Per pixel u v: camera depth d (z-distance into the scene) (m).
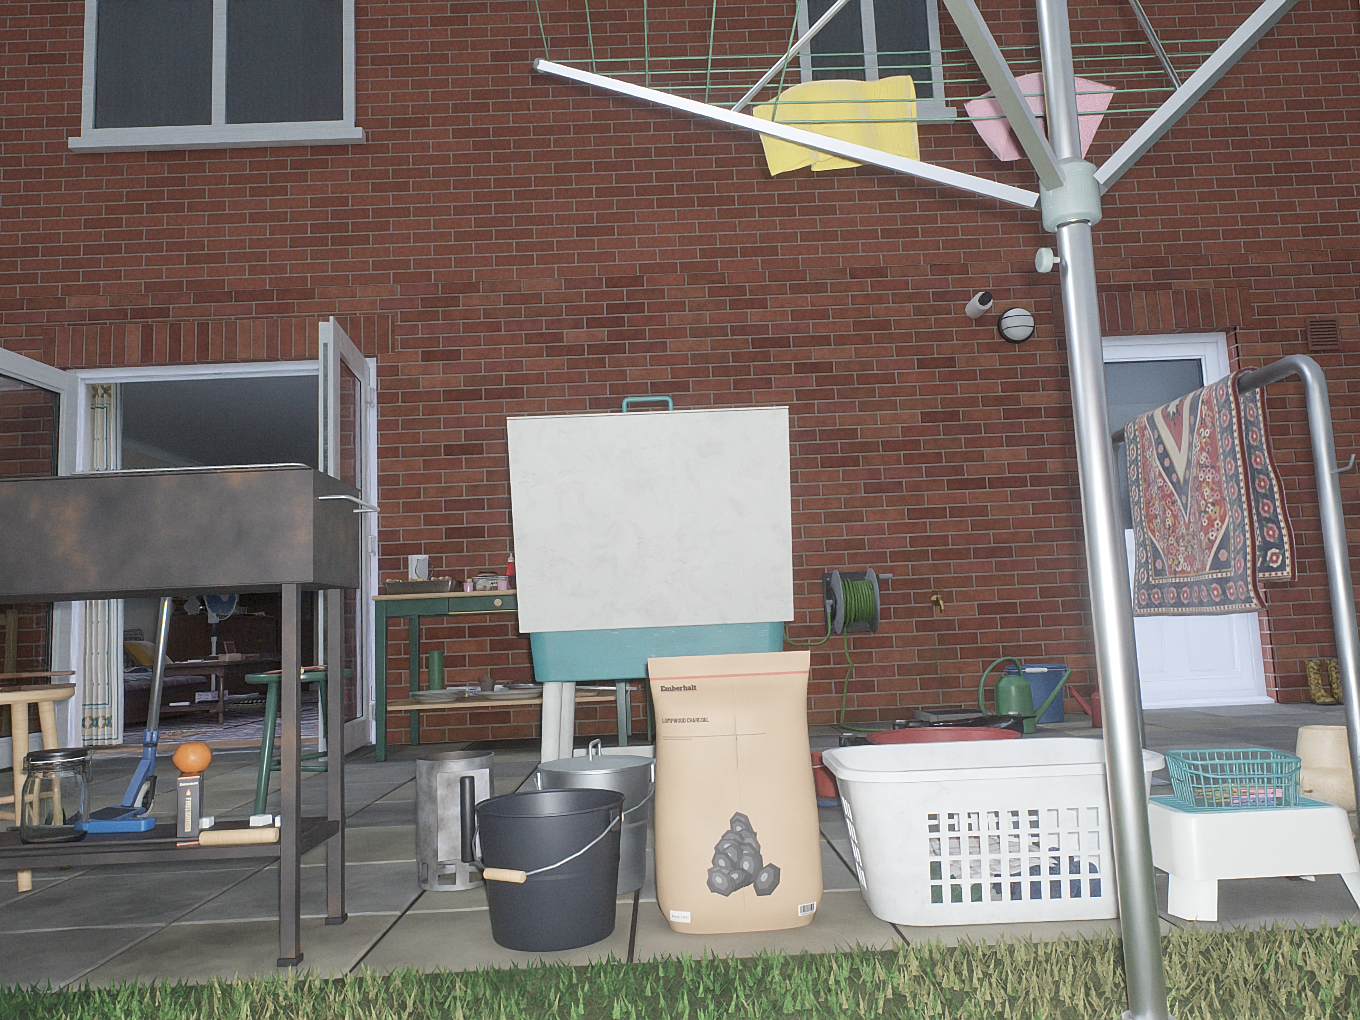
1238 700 5.283
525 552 2.613
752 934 1.718
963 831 1.710
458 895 2.069
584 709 5.182
